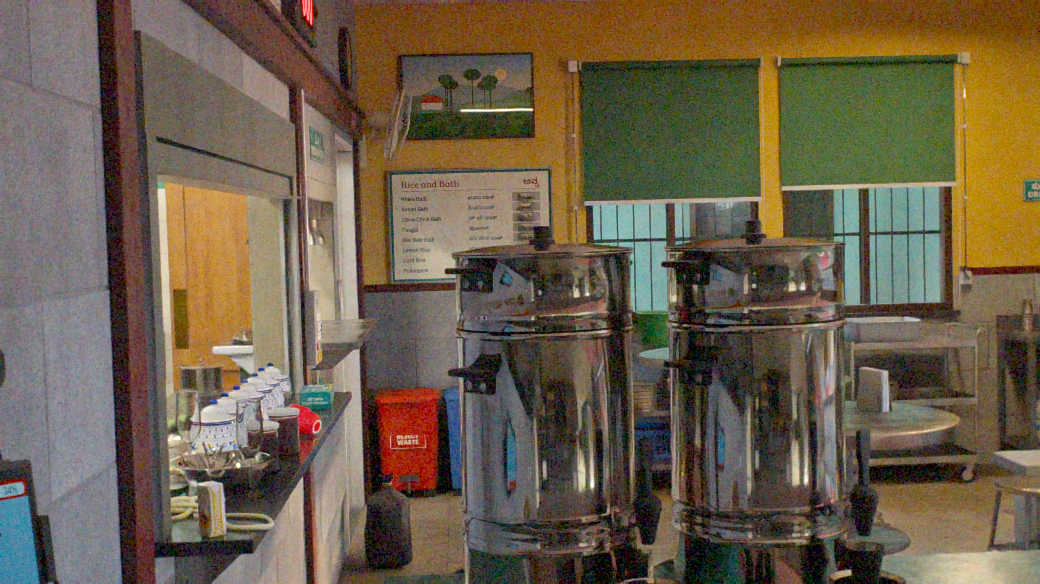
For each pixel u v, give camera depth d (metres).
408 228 7.917
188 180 2.746
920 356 8.129
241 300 7.344
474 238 7.940
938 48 8.040
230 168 3.331
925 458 7.571
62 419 1.930
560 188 7.968
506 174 7.930
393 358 7.965
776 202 8.039
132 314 2.238
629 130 7.950
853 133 8.019
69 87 2.014
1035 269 8.132
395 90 7.888
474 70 7.888
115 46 2.185
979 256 8.120
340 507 6.070
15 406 1.729
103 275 2.175
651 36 7.948
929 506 7.032
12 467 1.200
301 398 4.145
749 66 7.971
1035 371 7.674
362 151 7.574
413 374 7.977
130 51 2.278
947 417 3.836
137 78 2.369
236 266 7.349
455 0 7.780
